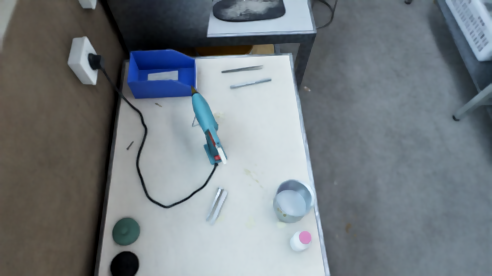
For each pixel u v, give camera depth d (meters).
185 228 0.822
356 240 1.550
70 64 0.733
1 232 0.499
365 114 1.869
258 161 0.907
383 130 1.822
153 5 0.959
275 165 0.902
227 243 0.807
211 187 0.872
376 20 2.210
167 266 0.782
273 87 1.022
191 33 1.072
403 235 1.562
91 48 0.790
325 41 2.119
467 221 1.596
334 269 1.490
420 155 1.754
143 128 0.952
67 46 0.737
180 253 0.795
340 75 1.994
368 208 1.620
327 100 1.910
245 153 0.918
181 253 0.795
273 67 1.058
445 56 2.071
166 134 0.943
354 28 2.174
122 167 0.896
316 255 0.796
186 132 0.947
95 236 0.838
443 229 1.577
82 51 0.743
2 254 0.499
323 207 1.620
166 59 1.007
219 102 0.995
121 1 0.939
